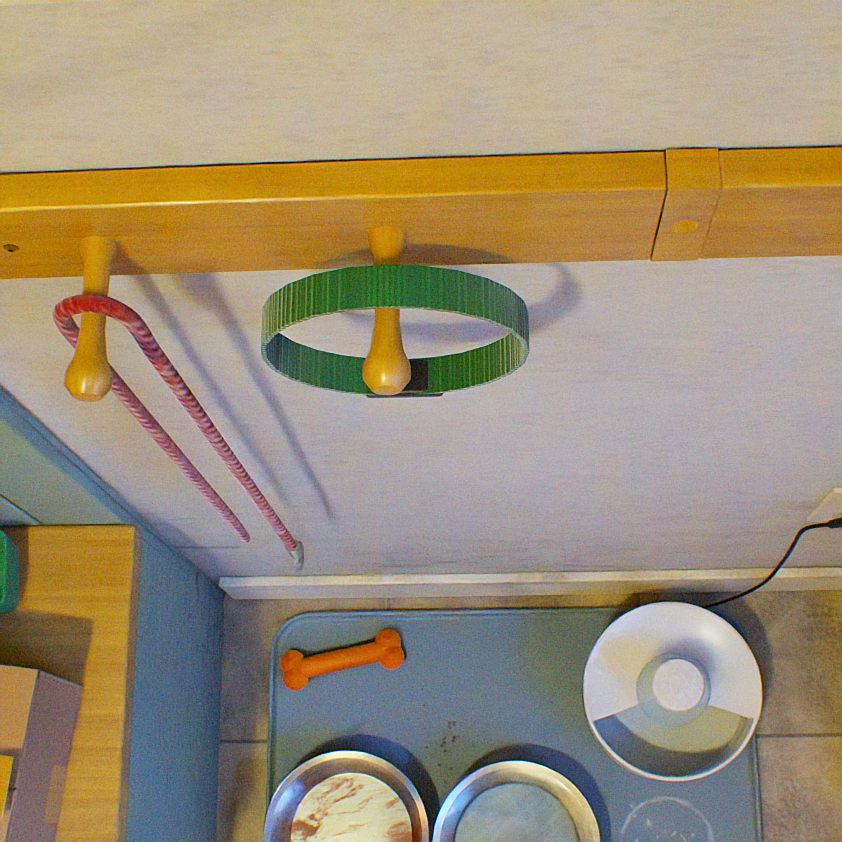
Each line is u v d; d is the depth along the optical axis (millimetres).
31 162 627
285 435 1047
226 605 1669
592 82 564
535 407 983
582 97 576
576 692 1609
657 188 610
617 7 513
